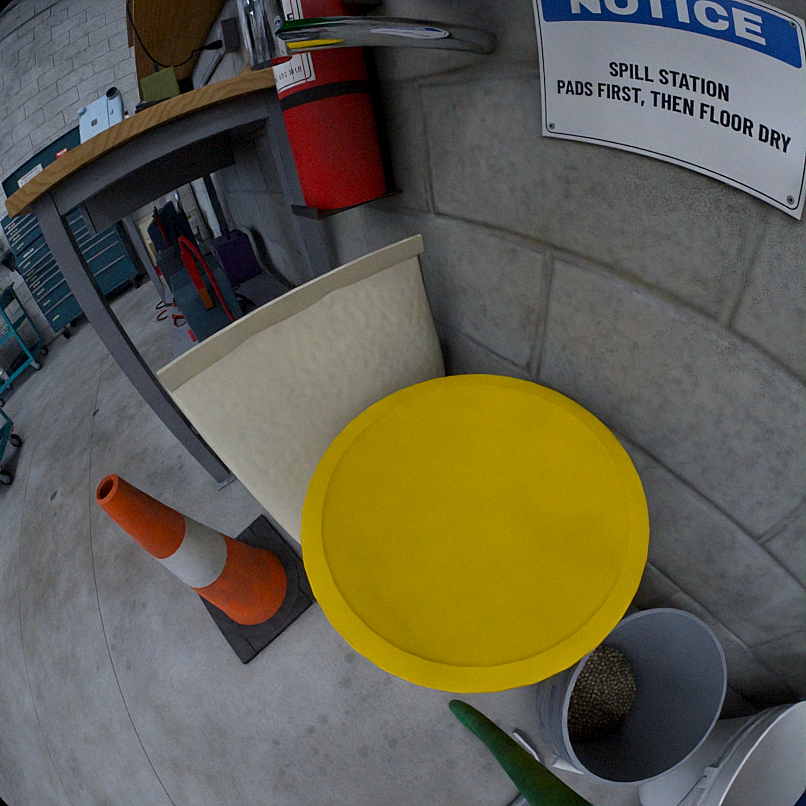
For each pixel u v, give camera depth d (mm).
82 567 693
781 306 156
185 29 449
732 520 281
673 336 269
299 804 320
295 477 463
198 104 360
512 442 366
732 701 295
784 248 131
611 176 231
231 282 1276
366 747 423
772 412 199
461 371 640
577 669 301
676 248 221
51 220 309
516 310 438
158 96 355
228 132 727
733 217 159
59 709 327
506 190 335
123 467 973
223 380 369
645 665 404
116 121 324
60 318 1979
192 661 540
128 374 571
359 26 145
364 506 337
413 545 303
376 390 492
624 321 312
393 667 225
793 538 197
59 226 327
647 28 99
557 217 307
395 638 245
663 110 148
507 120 271
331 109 319
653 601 477
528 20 164
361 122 349
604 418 407
